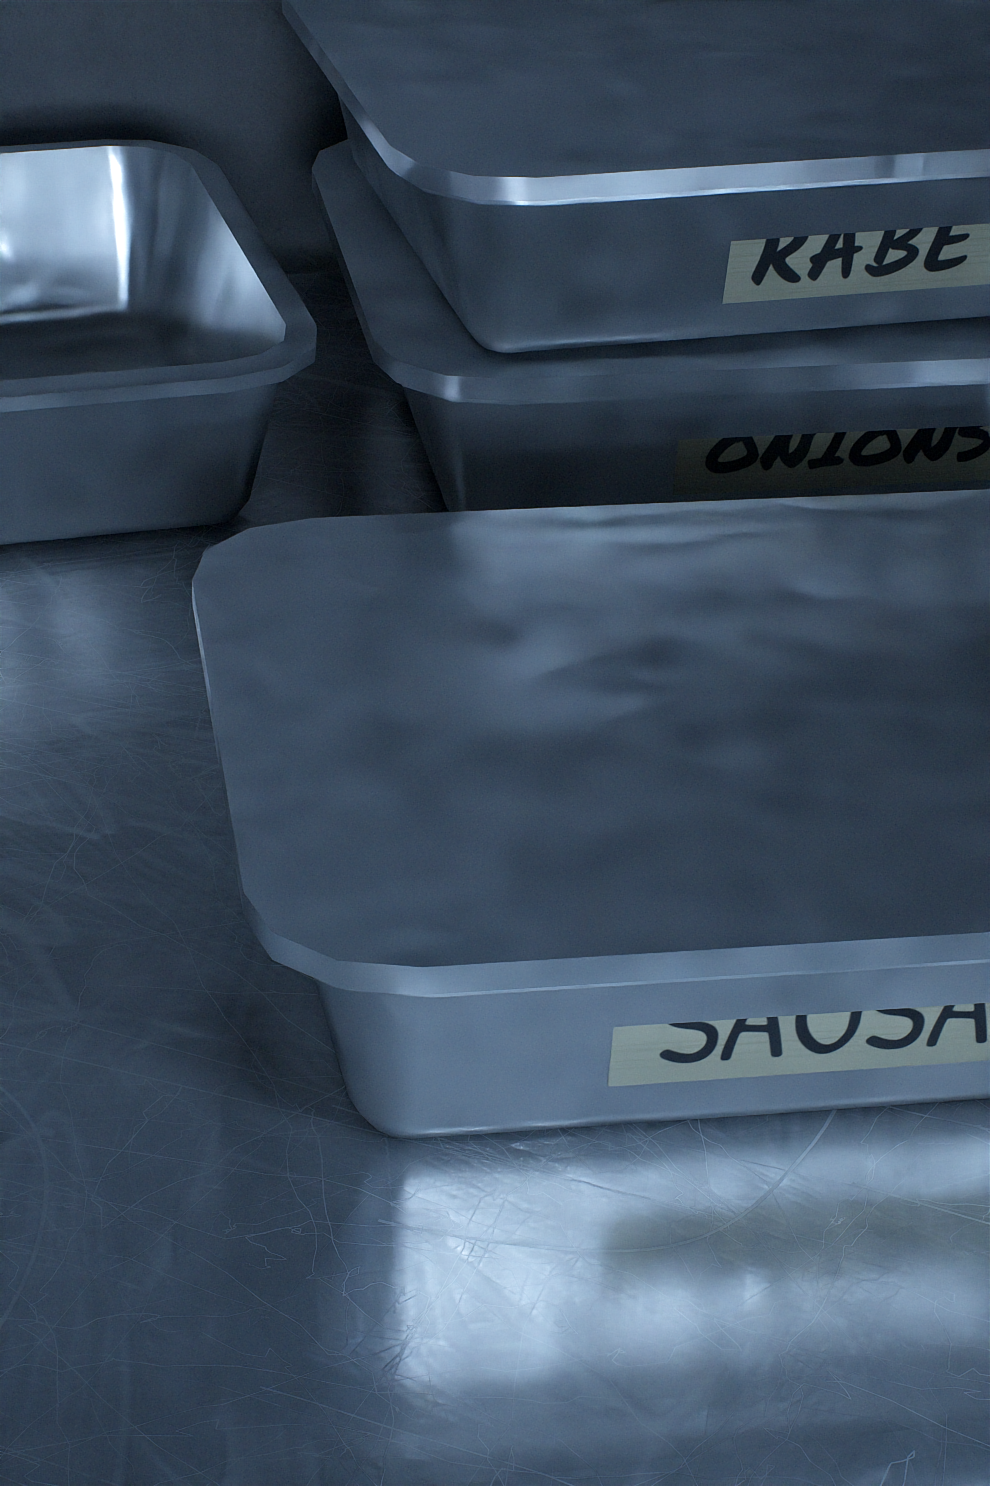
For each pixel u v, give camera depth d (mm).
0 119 1093
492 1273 638
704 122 870
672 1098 670
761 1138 678
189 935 739
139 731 819
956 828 674
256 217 1126
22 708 828
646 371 872
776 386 879
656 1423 601
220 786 797
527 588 763
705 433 898
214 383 872
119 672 846
